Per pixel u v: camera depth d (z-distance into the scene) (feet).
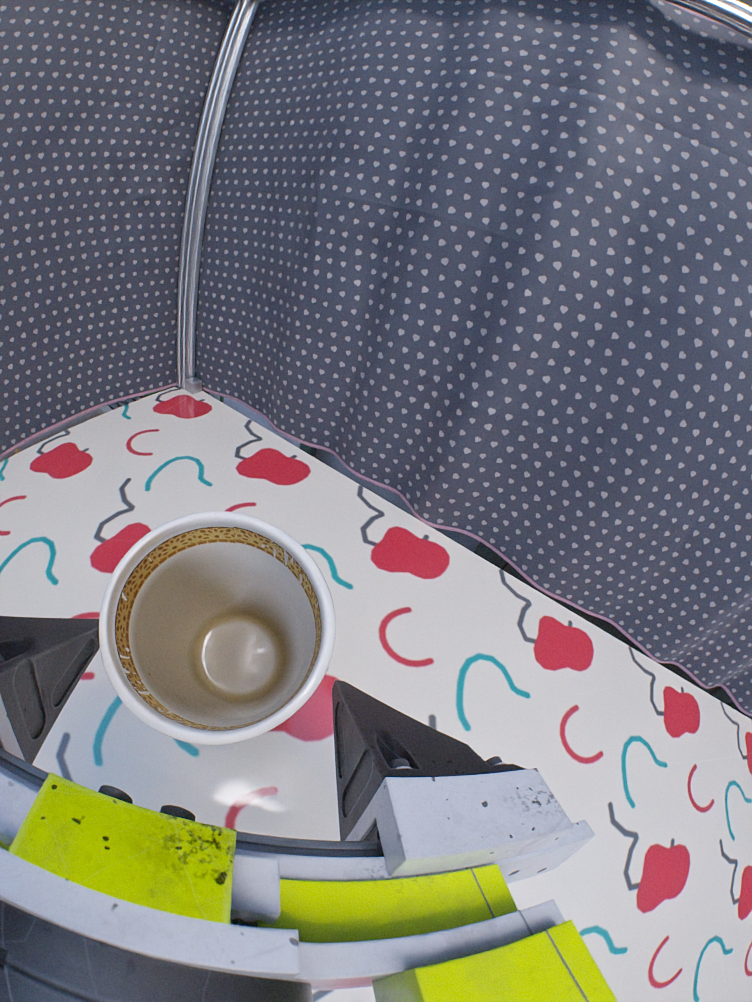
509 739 0.720
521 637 0.966
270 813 0.500
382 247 0.906
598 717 0.794
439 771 0.227
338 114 0.685
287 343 1.199
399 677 0.798
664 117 0.353
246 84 0.694
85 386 1.145
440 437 1.080
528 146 0.560
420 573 1.065
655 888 0.383
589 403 0.830
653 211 0.512
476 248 0.775
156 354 1.338
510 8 0.305
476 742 0.704
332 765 0.606
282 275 1.097
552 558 1.057
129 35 0.324
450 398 1.013
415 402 1.096
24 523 0.764
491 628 0.969
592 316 0.729
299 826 0.494
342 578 0.980
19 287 0.686
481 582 1.096
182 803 0.461
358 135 0.710
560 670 0.900
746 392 0.559
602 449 0.847
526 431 0.970
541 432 0.950
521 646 0.941
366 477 1.326
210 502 1.055
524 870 0.178
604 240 0.612
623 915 0.342
